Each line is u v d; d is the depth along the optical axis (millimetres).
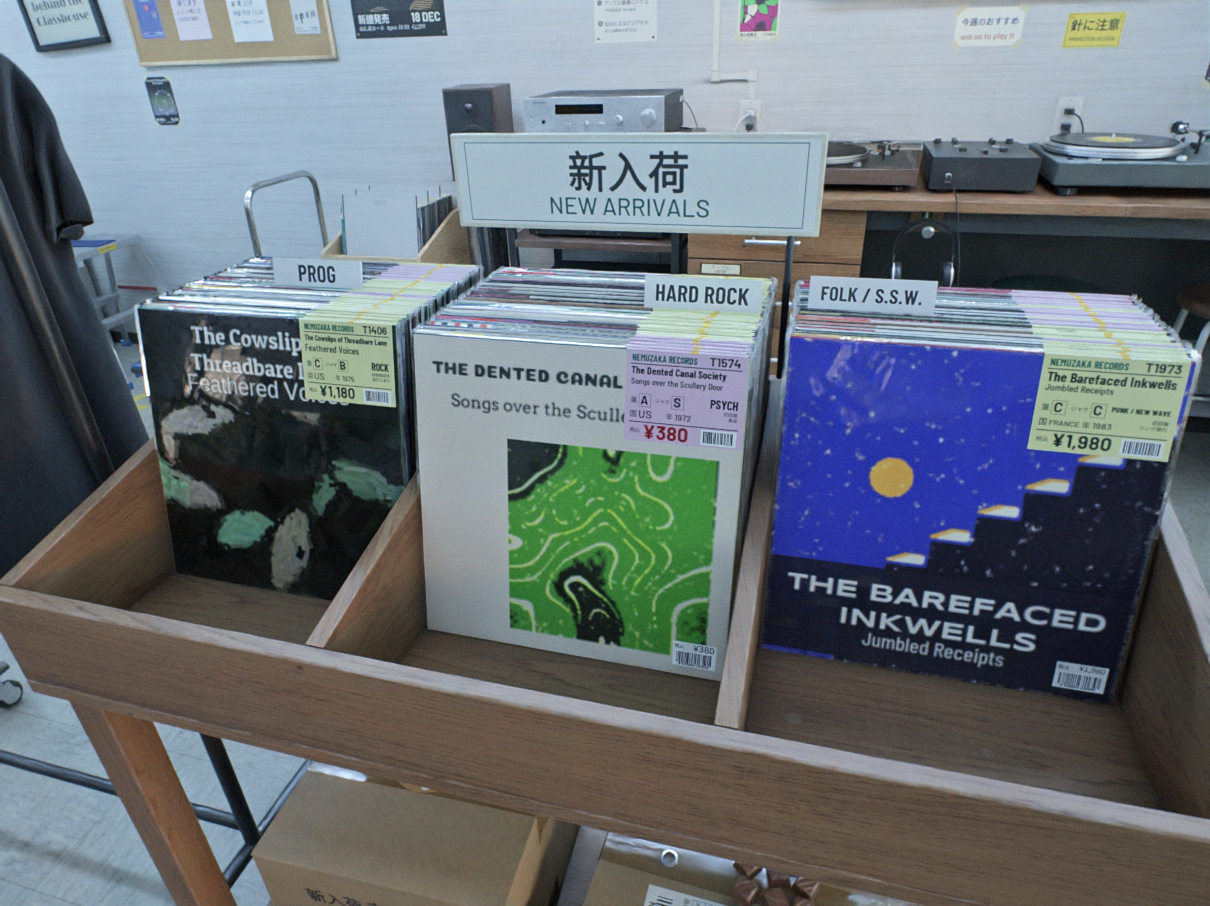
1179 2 2066
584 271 873
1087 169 1893
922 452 667
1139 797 601
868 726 673
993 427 646
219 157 3102
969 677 711
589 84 2583
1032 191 2011
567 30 2522
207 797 1453
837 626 733
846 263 2111
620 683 728
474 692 580
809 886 934
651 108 2171
